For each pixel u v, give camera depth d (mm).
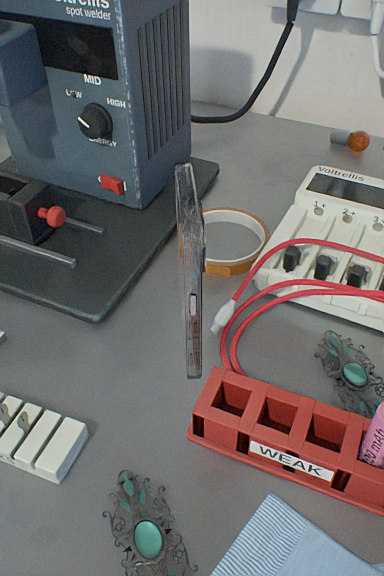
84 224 467
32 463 315
